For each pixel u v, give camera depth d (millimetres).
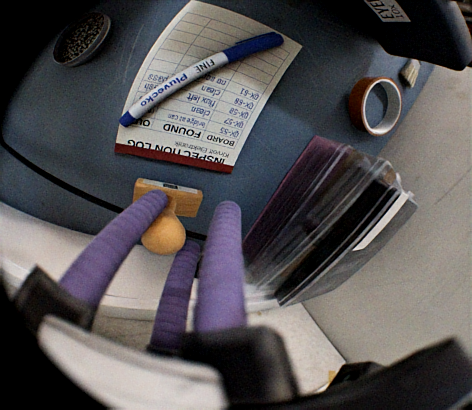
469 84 127
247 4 58
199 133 118
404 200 116
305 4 69
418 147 202
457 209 148
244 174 168
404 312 153
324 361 156
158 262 149
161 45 58
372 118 194
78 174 81
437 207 169
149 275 128
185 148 120
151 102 78
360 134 203
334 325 212
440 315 116
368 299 196
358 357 157
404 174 213
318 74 130
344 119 177
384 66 145
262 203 203
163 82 80
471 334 69
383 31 75
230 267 55
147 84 74
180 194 132
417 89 192
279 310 231
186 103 99
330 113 165
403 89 181
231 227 80
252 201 195
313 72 127
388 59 139
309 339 193
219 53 77
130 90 70
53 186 65
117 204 118
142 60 62
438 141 179
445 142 171
